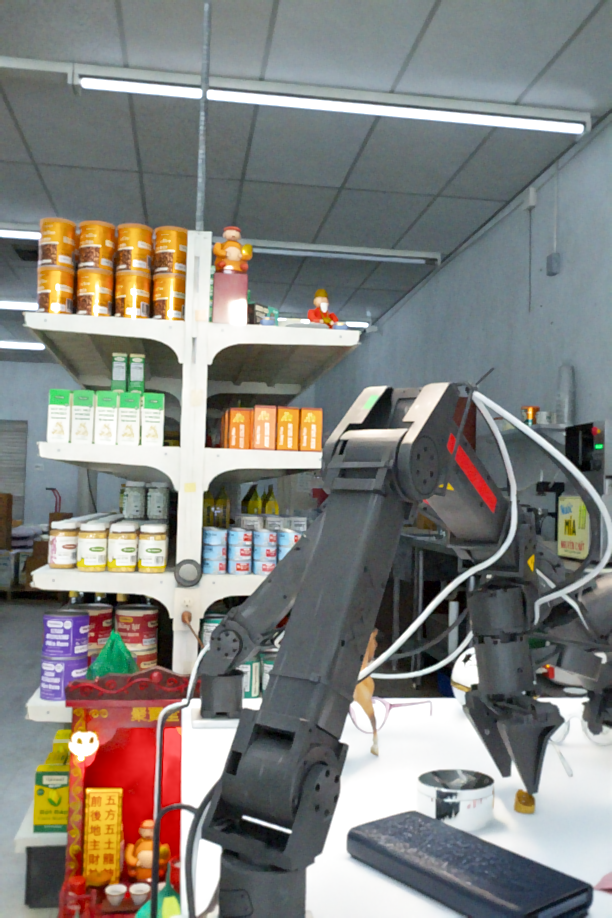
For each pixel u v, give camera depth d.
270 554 2.457
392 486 0.690
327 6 3.338
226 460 2.416
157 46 3.675
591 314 4.294
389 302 8.306
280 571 1.165
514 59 3.694
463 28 3.465
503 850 0.719
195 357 2.408
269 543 2.457
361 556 0.657
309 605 0.655
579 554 3.428
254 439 2.457
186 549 2.376
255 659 2.452
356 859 0.754
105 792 2.123
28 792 3.167
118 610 2.548
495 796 0.927
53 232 2.398
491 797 0.843
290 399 4.050
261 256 6.844
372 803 0.895
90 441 2.387
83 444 2.364
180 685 2.067
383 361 8.811
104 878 2.059
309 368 3.219
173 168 5.049
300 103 3.966
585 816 0.875
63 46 3.698
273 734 0.629
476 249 6.060
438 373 6.870
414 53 3.672
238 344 2.753
